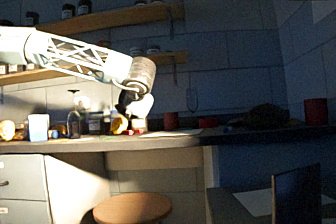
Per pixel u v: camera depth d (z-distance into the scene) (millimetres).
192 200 1257
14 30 470
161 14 1202
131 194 933
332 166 626
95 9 1341
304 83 1006
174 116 1103
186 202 1260
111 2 1332
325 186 506
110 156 1253
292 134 620
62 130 1169
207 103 1263
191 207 1257
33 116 826
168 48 1291
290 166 640
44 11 1378
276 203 177
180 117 1256
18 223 721
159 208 761
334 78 764
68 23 1179
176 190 1267
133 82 535
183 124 1254
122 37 1319
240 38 1254
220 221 401
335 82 760
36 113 1362
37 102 1363
